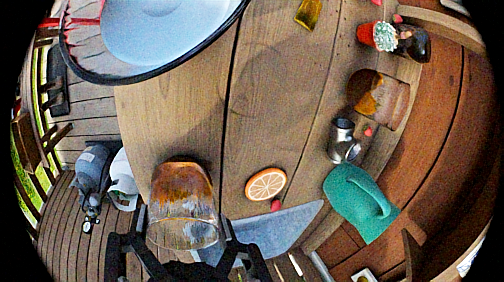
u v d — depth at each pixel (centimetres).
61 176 52.4
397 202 30.0
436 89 18.0
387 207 18.6
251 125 20.1
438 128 19.1
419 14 11.1
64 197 42.5
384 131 32.1
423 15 10.2
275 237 65.3
